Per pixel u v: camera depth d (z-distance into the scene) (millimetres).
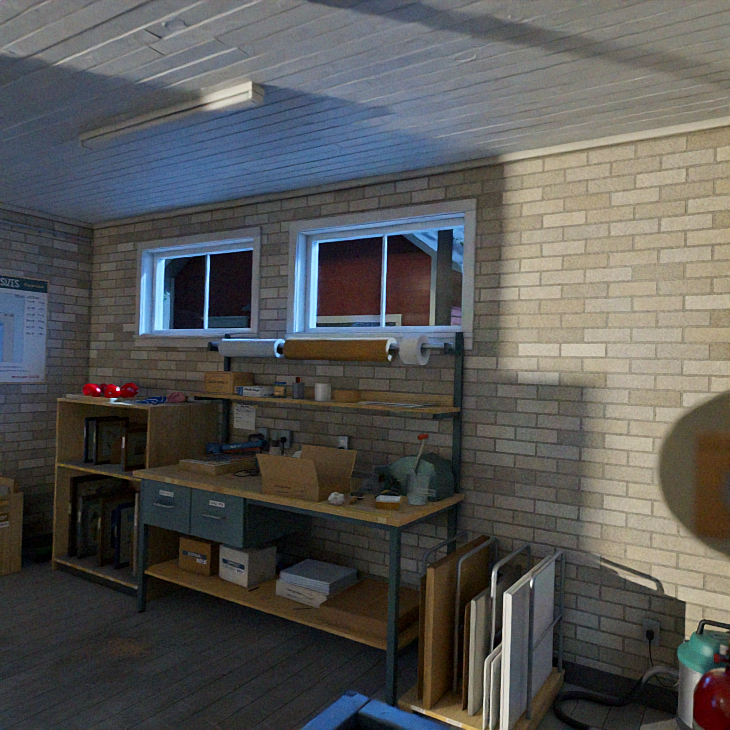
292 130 3069
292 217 4139
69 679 2985
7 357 4747
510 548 3272
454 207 3472
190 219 4684
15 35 2240
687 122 2828
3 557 4364
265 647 3383
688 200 2852
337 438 3897
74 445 4626
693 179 2842
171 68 2455
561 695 2913
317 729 1111
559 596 3068
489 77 2450
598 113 2763
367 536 3759
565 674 3097
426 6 1984
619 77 2423
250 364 4315
